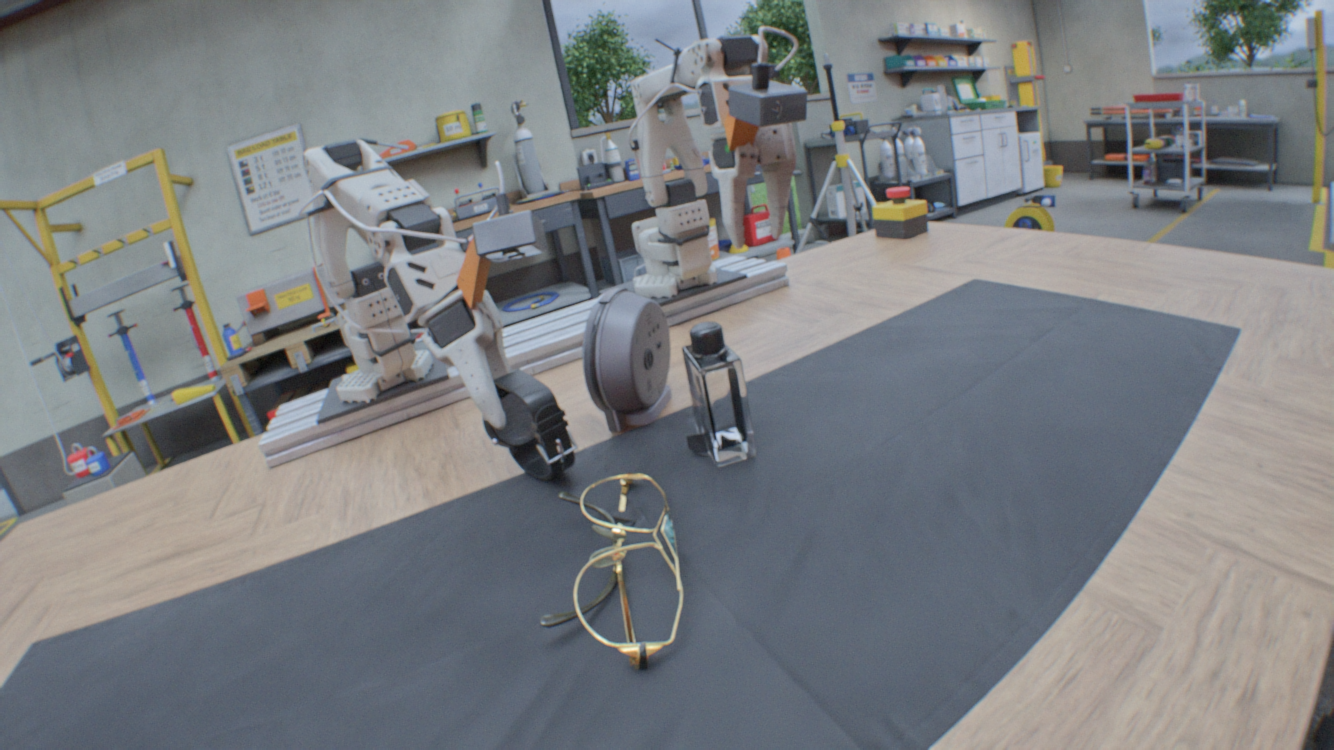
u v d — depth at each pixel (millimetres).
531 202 2789
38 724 167
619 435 416
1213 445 219
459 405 546
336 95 2681
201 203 2463
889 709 162
